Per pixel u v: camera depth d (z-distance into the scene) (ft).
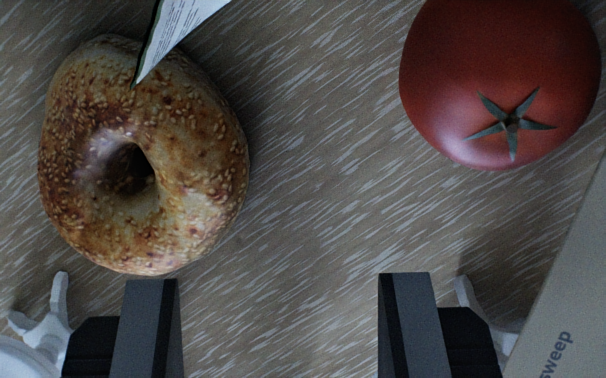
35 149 2.009
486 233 1.840
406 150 1.821
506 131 1.560
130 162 1.903
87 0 1.869
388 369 0.626
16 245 2.103
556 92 1.546
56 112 1.867
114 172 1.884
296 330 2.011
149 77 1.780
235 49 1.832
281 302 1.997
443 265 1.884
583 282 1.615
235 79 1.853
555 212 1.795
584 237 1.595
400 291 0.651
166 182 1.823
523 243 1.830
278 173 1.899
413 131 1.805
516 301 1.874
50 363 1.932
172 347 0.635
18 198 2.060
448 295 1.903
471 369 0.616
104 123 1.811
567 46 1.536
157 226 1.863
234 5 1.803
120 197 1.902
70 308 2.126
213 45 1.840
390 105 1.799
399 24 1.743
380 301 0.668
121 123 1.800
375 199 1.870
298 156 1.877
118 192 1.901
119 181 1.898
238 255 1.982
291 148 1.874
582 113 1.577
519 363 1.649
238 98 1.865
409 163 1.829
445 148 1.605
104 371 0.620
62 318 2.101
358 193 1.874
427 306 0.638
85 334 0.649
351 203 1.884
